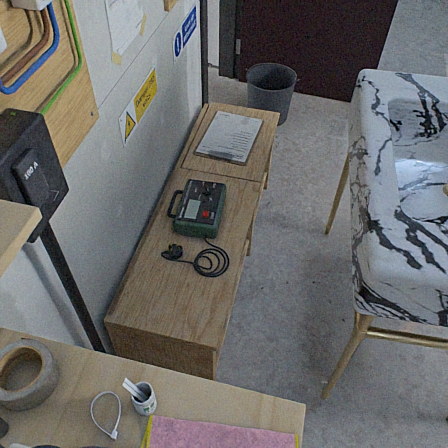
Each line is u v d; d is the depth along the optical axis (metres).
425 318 1.051
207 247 1.482
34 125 0.697
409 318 1.062
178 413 0.747
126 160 1.316
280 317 1.828
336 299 1.888
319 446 1.509
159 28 1.373
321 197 2.284
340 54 2.618
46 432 0.725
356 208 1.220
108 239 1.298
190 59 1.770
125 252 1.461
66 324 1.134
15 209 0.508
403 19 3.630
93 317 1.300
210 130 1.889
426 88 1.415
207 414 0.747
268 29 2.644
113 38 1.081
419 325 1.813
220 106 2.011
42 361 0.752
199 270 1.418
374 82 1.434
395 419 1.570
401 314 1.055
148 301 1.344
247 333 1.779
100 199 1.190
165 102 1.568
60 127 0.894
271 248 2.062
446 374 1.680
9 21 0.691
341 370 1.388
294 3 2.488
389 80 1.443
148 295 1.358
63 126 0.904
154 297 1.353
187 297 1.355
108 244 1.305
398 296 1.002
